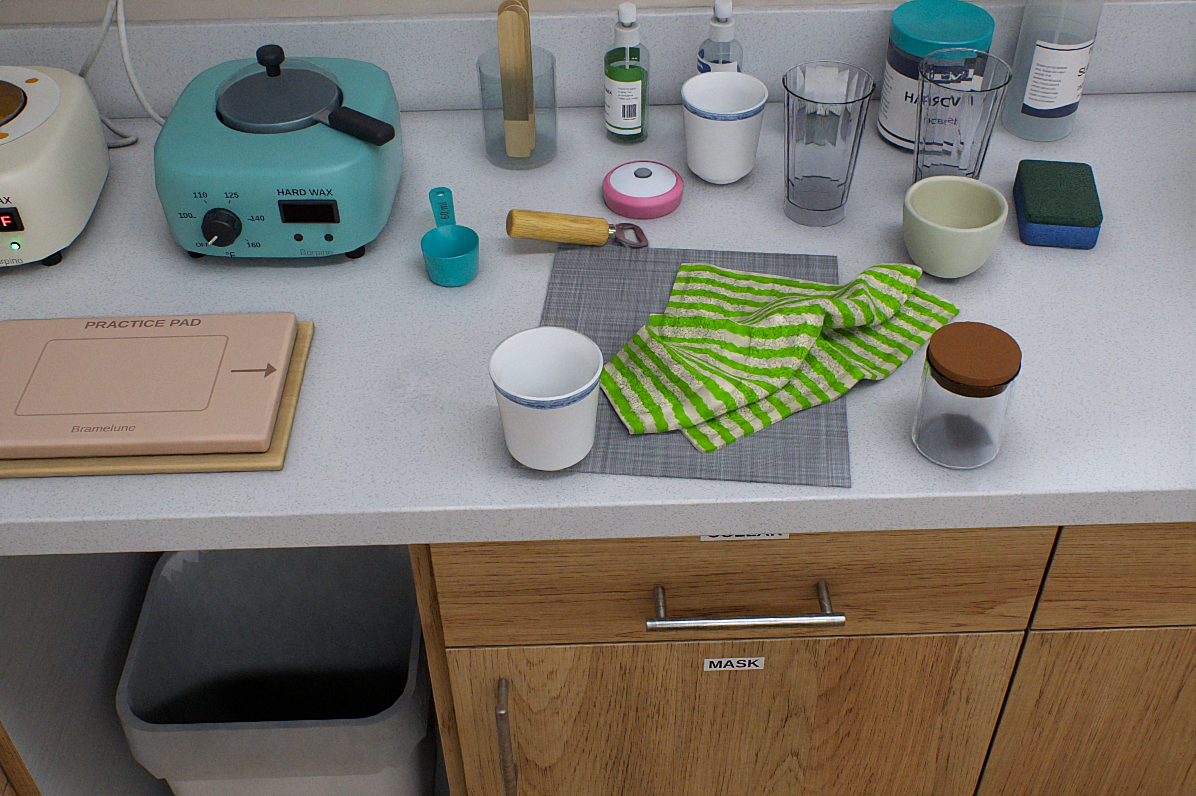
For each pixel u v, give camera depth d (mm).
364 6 1291
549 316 1089
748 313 1081
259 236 1119
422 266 1148
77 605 1334
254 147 1108
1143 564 1024
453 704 1157
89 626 1364
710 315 1077
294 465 964
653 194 1189
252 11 1291
